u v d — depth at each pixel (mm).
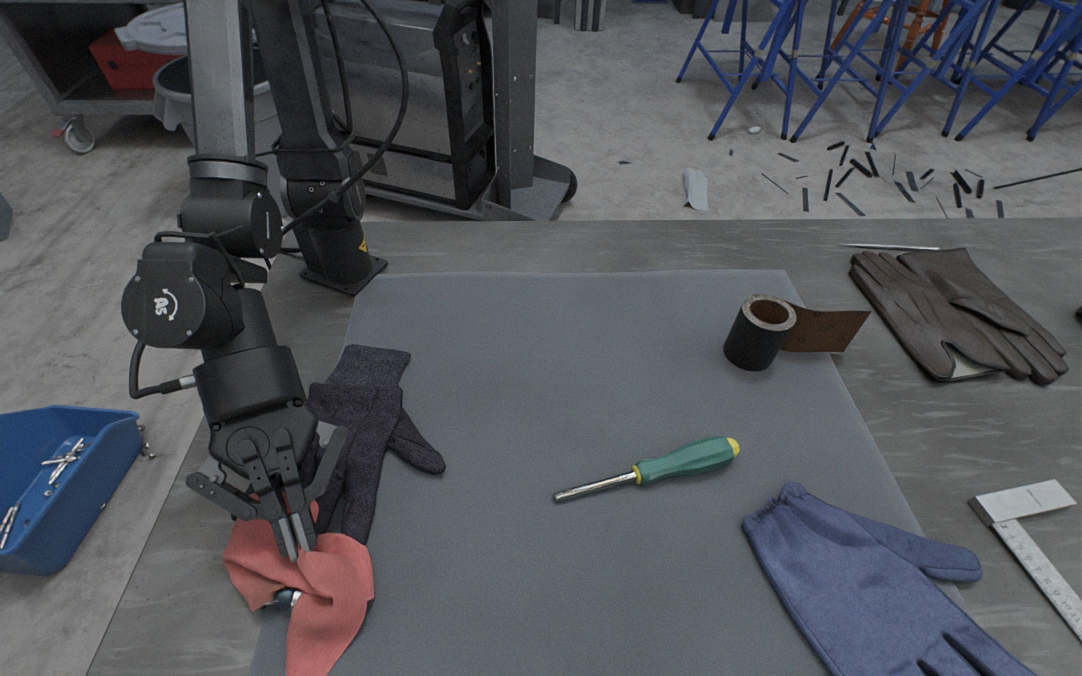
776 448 545
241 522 458
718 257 760
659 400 584
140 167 2596
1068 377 619
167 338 352
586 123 2979
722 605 443
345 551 447
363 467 500
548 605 441
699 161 2713
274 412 426
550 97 3201
